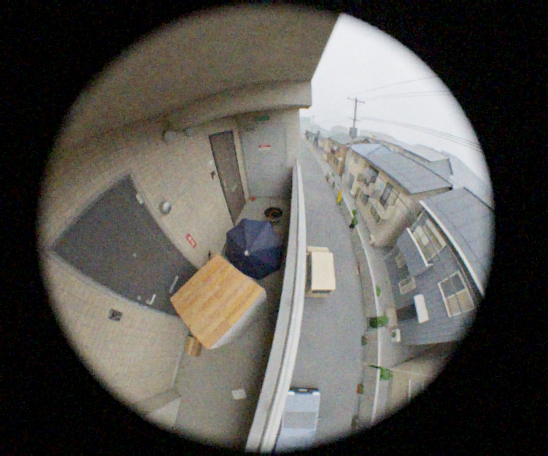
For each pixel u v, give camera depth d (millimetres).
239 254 1905
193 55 132
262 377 858
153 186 894
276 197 3696
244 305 919
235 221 3026
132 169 619
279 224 2887
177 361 851
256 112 2056
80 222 248
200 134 1354
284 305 817
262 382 798
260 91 604
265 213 2799
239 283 1069
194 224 1629
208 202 1910
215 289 1026
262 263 1861
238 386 738
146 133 619
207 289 1024
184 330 1215
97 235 385
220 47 131
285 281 959
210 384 710
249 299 957
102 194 401
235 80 460
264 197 3741
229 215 2709
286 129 2240
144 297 764
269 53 202
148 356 510
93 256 339
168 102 464
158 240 1031
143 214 829
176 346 962
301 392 2203
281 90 578
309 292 5830
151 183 862
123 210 612
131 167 603
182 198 1340
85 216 284
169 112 675
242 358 1077
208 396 549
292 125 2167
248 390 696
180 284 1332
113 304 416
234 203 2867
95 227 368
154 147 769
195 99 625
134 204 717
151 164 803
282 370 369
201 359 998
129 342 403
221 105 711
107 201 453
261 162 2976
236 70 331
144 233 853
